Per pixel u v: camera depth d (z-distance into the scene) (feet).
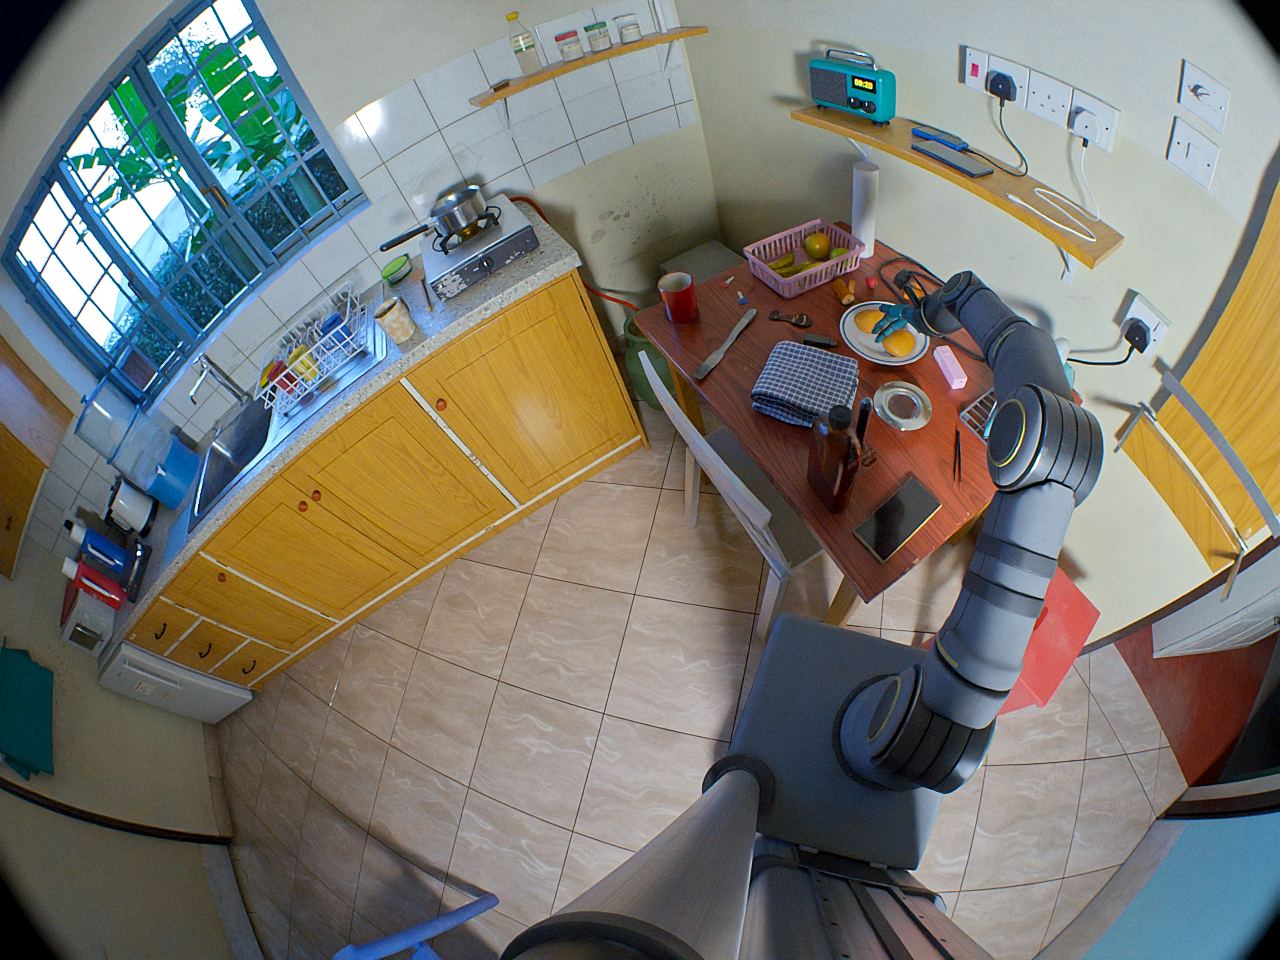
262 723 5.182
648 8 3.279
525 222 3.480
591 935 0.215
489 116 3.646
